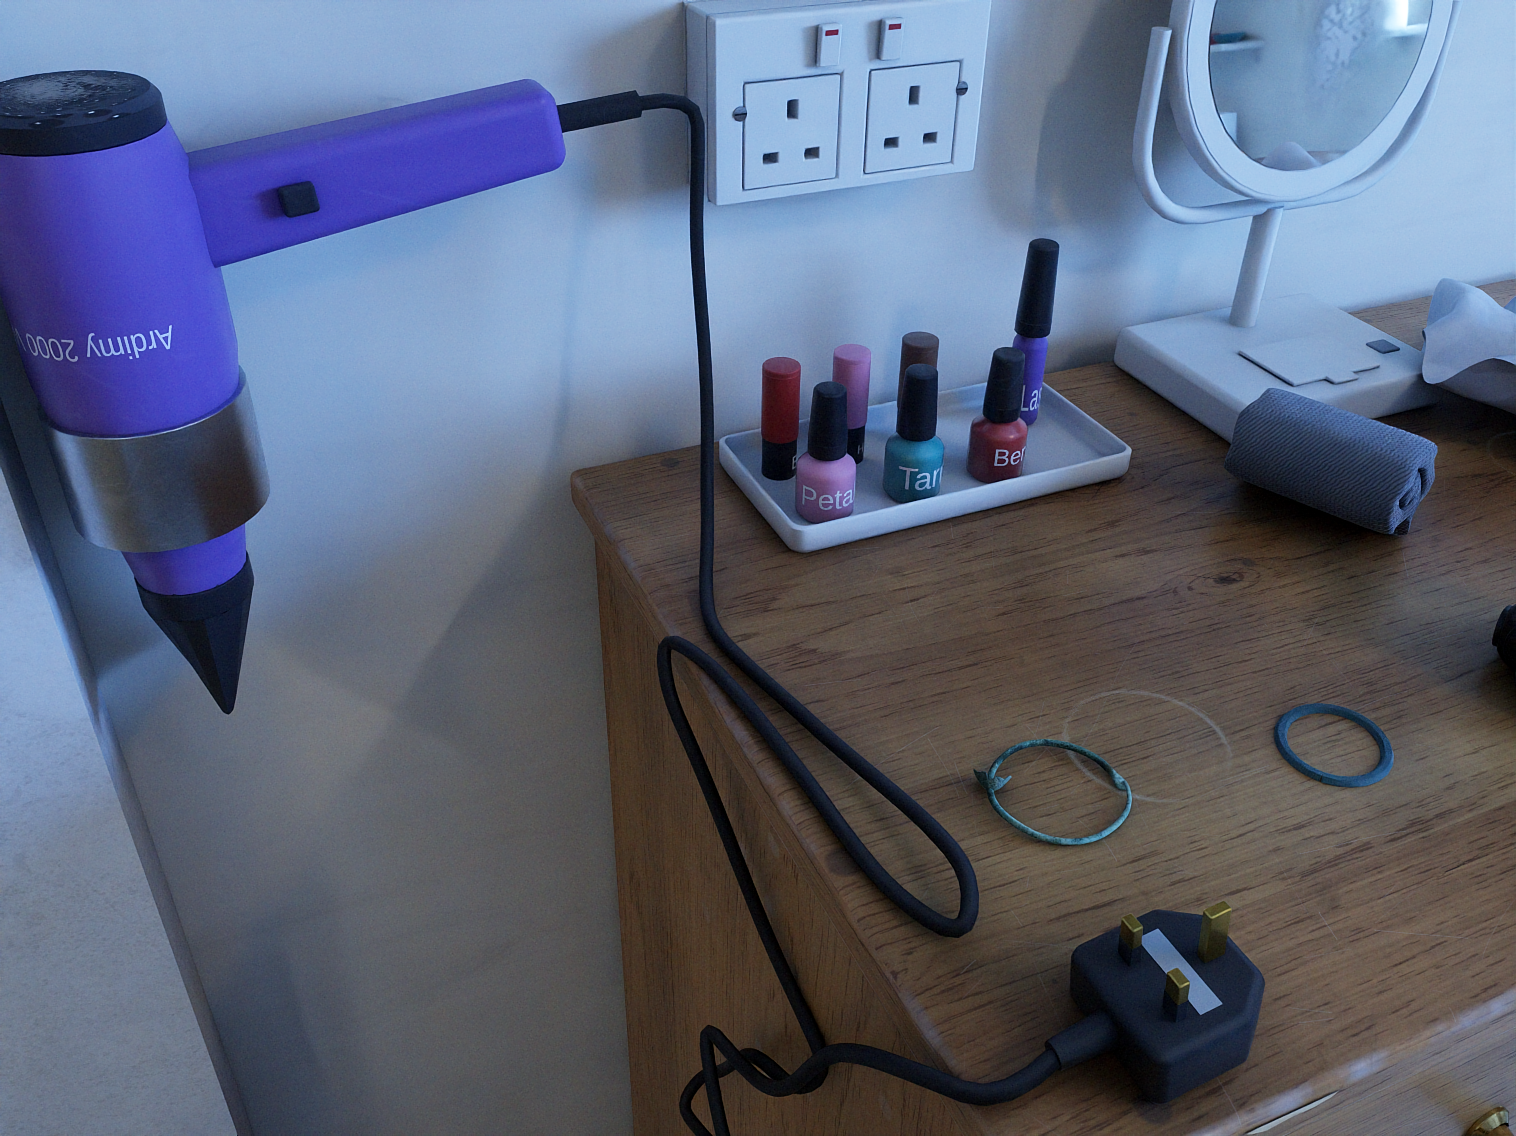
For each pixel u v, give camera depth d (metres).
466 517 0.725
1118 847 0.495
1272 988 0.444
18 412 0.601
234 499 0.575
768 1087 0.553
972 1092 0.403
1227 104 0.709
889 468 0.677
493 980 0.931
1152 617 0.612
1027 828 0.497
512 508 0.734
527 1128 1.037
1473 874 0.486
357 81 0.586
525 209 0.648
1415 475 0.632
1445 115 0.866
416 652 0.759
